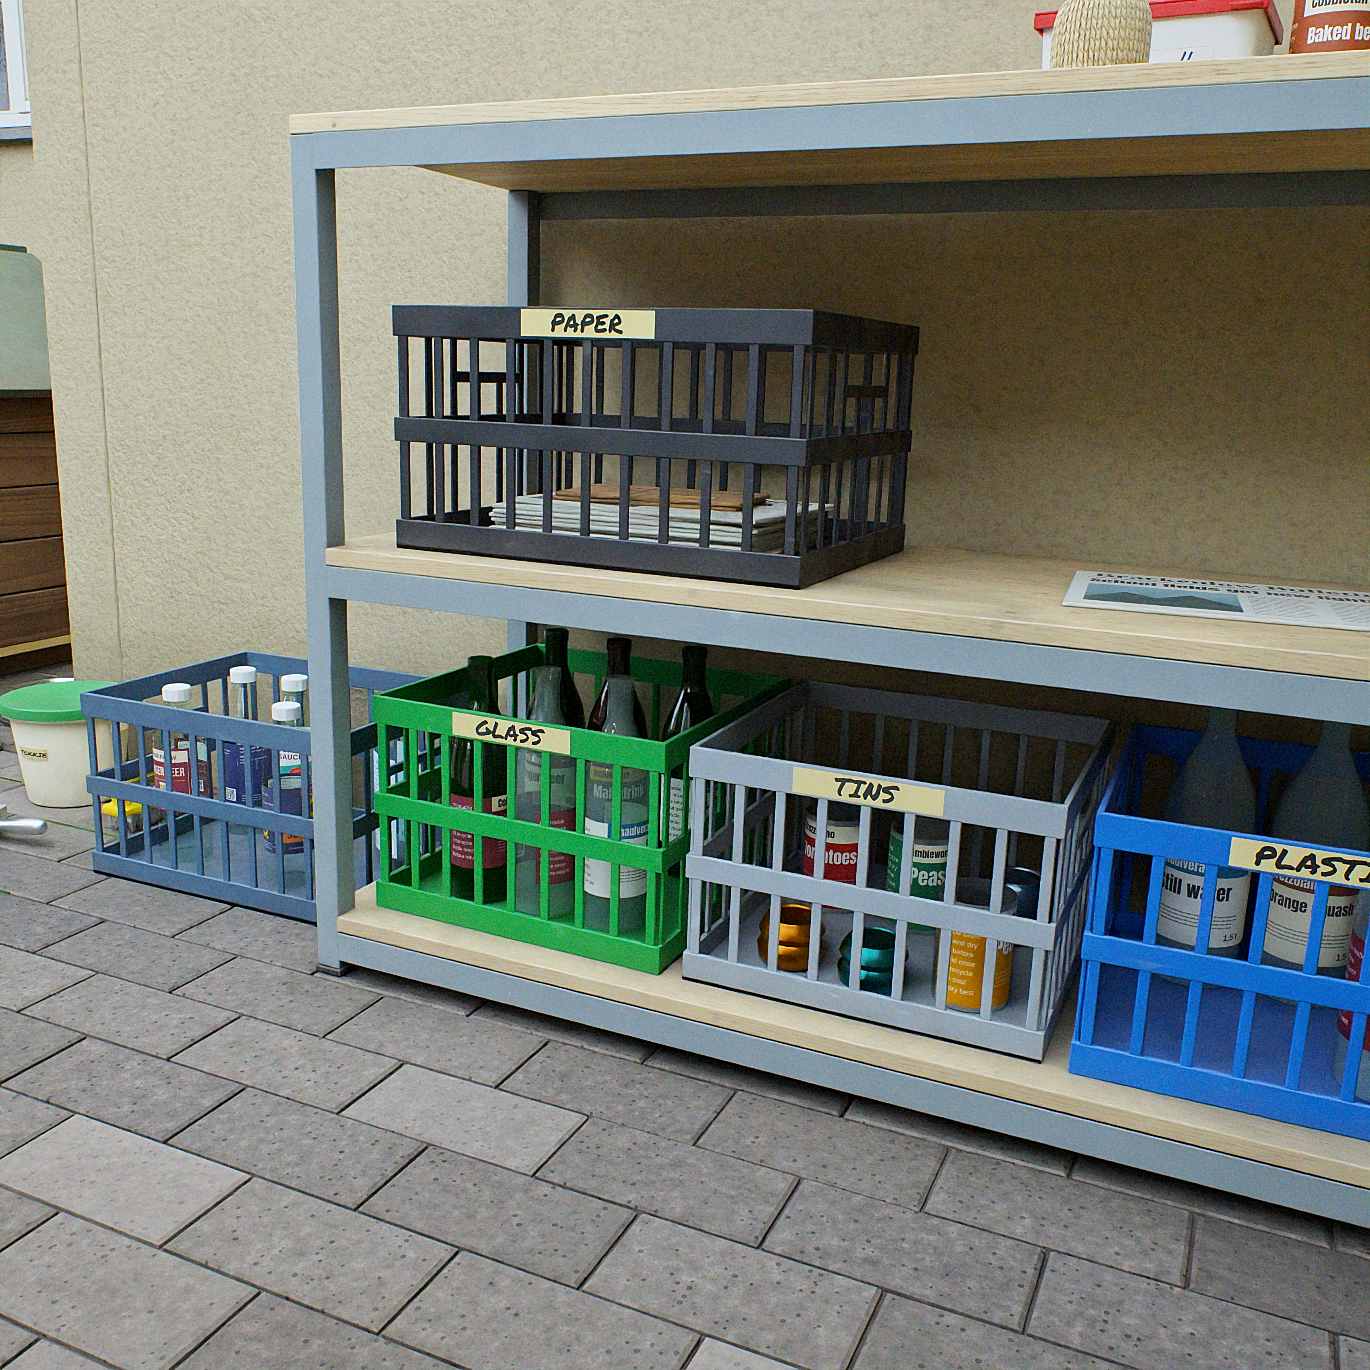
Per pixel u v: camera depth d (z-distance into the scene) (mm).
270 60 1742
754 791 1475
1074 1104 1107
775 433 1481
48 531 2693
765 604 1135
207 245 1845
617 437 1206
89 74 1873
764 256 1514
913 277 1449
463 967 1352
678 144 1084
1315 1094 1064
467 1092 1212
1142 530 1401
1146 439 1382
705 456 1172
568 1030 1331
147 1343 891
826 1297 957
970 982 1225
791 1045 1322
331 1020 1335
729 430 1504
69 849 1769
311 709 1371
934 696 1466
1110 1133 1096
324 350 1282
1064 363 1401
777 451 1142
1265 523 1350
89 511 2042
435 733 1495
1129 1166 1130
